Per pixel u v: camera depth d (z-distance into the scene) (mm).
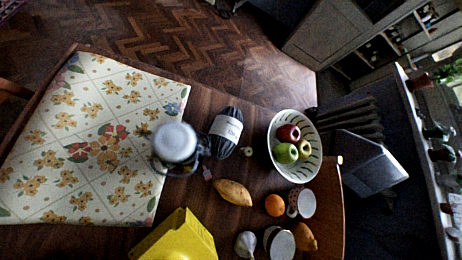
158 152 55
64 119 214
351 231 1002
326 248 341
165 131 57
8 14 705
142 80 296
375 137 913
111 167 238
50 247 181
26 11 755
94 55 255
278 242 325
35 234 178
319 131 1425
